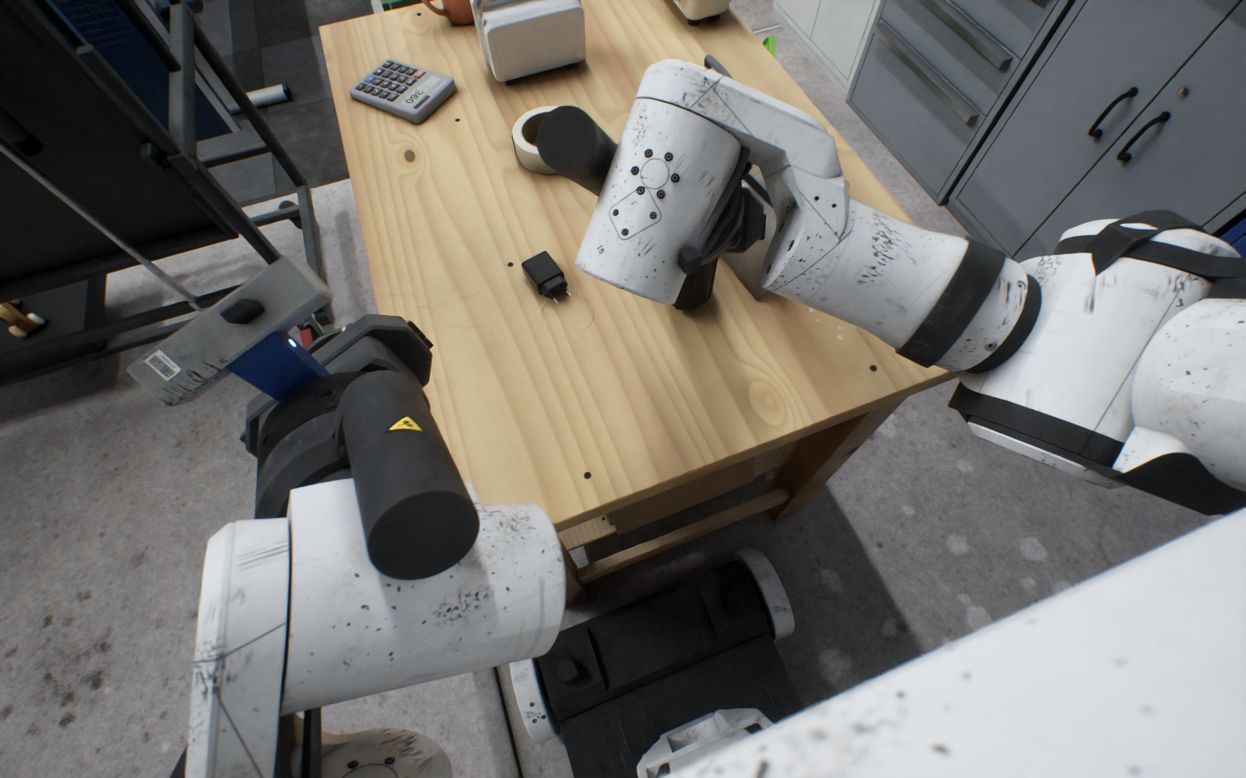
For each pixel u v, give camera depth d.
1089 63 1.333
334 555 0.185
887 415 0.883
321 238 1.899
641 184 0.292
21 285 1.241
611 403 0.627
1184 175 1.229
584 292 0.701
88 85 0.973
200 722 0.161
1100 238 0.285
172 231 1.292
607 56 0.929
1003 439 0.300
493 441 0.609
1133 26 1.227
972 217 1.797
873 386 0.629
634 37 0.953
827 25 2.133
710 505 1.436
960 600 1.316
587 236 0.316
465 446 0.607
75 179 1.127
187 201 1.247
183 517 1.453
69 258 1.257
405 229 0.758
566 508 0.572
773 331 0.667
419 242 0.746
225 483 1.494
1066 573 1.339
